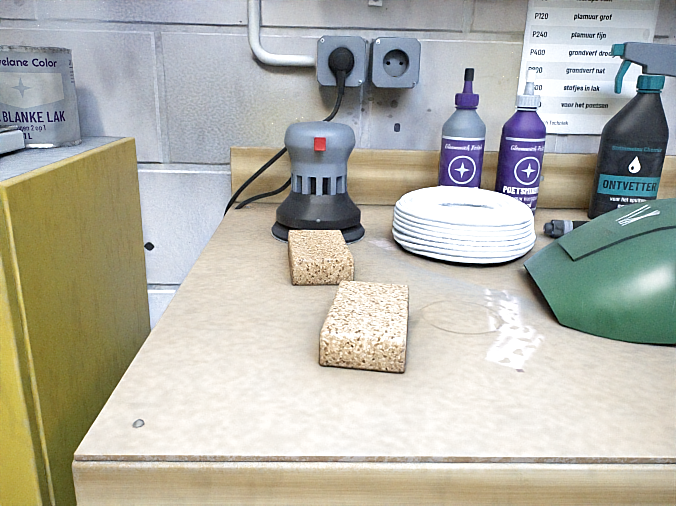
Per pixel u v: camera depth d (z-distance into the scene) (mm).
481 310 523
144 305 955
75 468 317
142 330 946
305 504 329
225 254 661
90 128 891
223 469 320
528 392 390
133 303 896
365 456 322
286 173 900
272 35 859
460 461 325
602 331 474
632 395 389
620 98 893
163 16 844
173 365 413
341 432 341
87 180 707
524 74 878
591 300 480
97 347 749
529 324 496
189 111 887
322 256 570
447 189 762
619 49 789
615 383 404
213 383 391
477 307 529
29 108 725
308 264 562
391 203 920
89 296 720
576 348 455
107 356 786
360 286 493
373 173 904
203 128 896
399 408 367
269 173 900
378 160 898
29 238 566
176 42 855
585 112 899
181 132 897
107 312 784
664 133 799
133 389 381
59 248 633
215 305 519
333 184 704
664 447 335
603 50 870
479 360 432
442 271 623
